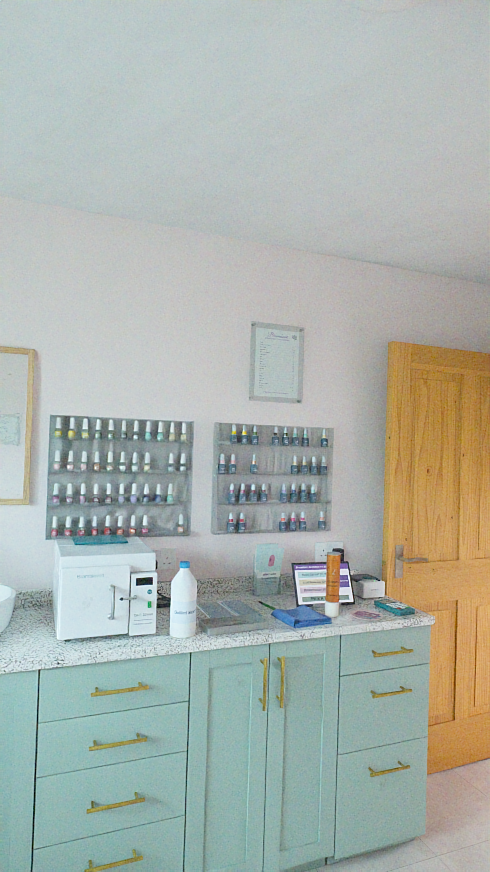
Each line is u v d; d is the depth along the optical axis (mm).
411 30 1176
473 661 2687
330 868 1979
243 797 1825
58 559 1749
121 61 1300
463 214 2077
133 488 2191
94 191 1983
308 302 2521
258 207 2072
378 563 2660
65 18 1173
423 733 2091
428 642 2101
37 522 2087
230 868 1799
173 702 1730
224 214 2145
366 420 2637
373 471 2651
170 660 1726
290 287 2487
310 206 2050
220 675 1796
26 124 1573
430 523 2573
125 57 1286
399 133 1559
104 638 1750
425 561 2482
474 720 2676
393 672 2040
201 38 1218
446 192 1905
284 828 1881
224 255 2370
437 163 1715
